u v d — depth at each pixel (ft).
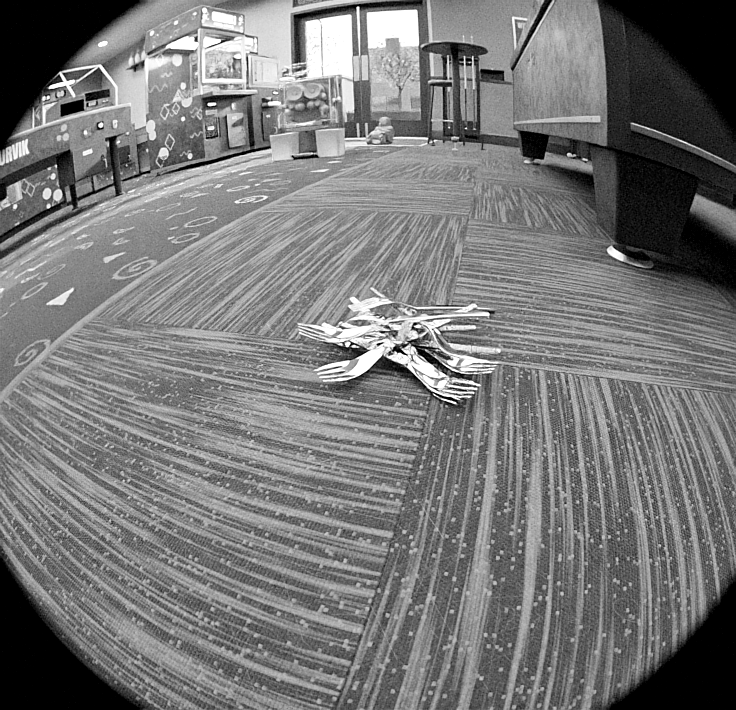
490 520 0.818
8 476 0.815
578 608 0.588
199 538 0.778
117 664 0.442
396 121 14.873
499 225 2.801
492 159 7.656
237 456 1.005
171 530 0.786
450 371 1.298
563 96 2.515
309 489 0.917
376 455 1.008
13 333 1.750
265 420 1.125
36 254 3.914
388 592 0.684
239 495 0.895
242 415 1.143
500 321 1.566
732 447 0.847
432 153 8.274
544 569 0.688
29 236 6.424
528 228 2.769
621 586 0.602
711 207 7.563
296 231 2.747
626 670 0.417
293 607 0.651
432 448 1.020
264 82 12.313
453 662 0.537
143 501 0.849
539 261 2.160
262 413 1.151
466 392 1.129
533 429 1.053
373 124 15.186
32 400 1.176
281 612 0.639
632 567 0.634
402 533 0.807
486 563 0.724
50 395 1.210
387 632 0.605
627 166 1.733
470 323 1.557
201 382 1.283
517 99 6.385
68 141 5.524
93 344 1.542
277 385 1.263
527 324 1.543
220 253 2.458
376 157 7.379
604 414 1.075
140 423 1.102
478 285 1.862
